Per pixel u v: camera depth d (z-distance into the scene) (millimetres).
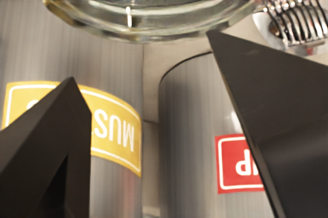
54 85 425
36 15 451
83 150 124
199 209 489
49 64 432
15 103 418
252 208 476
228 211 478
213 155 503
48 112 113
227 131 509
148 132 667
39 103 118
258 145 58
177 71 562
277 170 54
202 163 505
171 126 546
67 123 120
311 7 473
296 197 53
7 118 413
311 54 546
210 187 492
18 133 107
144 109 650
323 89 79
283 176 54
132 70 477
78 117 125
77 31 450
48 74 428
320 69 85
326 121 57
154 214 645
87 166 124
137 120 467
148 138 663
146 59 562
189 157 515
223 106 520
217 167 497
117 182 420
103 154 419
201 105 528
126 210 420
